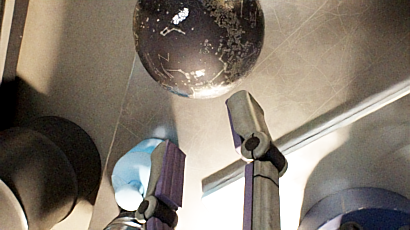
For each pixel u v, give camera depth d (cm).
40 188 109.5
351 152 36.0
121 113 42.0
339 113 36.5
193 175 42.7
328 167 37.0
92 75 135.7
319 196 38.3
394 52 33.5
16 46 130.5
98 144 145.6
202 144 41.1
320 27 34.2
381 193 35.2
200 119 40.1
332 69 35.2
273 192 9.7
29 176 107.3
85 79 136.9
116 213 47.2
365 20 33.1
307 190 38.4
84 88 138.3
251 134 11.2
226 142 40.3
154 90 40.1
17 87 145.0
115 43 129.4
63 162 124.0
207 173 42.2
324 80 35.7
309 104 36.8
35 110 146.8
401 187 36.0
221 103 38.9
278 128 38.4
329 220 34.1
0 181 96.8
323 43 34.6
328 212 35.2
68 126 140.5
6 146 111.0
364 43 33.8
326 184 37.7
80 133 142.0
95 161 144.1
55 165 119.8
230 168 41.3
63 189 121.0
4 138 116.2
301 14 34.2
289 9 34.2
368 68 34.4
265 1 34.5
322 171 37.3
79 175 131.6
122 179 36.0
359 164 36.2
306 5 33.8
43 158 116.7
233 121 12.6
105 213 47.6
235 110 13.0
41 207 108.8
